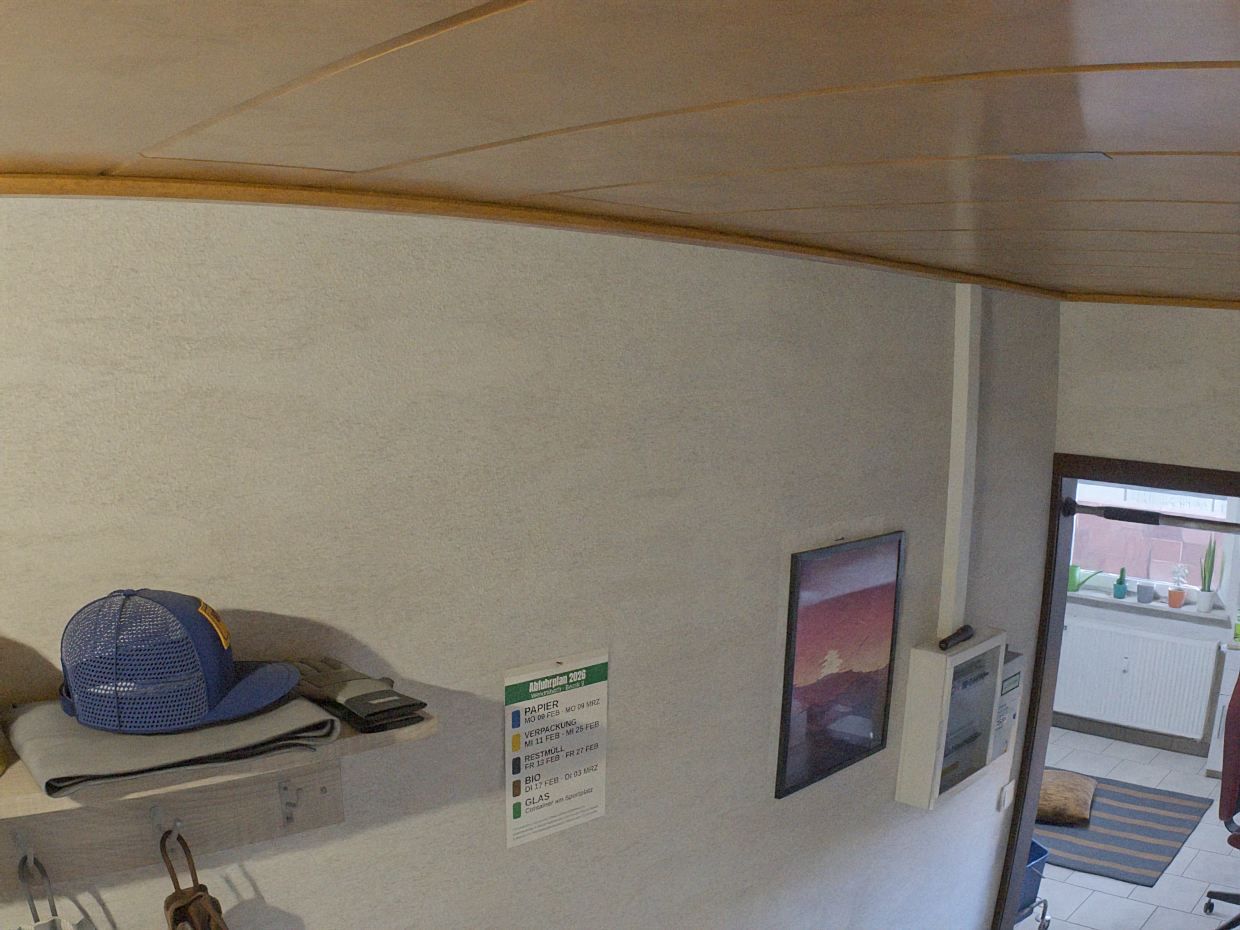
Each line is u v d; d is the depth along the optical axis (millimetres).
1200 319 2595
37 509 1083
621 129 916
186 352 1208
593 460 1689
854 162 1029
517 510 1591
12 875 1037
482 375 1526
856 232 1693
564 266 1613
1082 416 2878
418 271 1434
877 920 2509
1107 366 2813
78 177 1047
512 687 1604
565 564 1666
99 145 892
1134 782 5435
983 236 1612
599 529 1710
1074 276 2252
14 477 1060
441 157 1073
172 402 1200
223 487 1258
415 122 883
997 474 2680
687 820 1929
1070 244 1609
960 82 669
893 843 2505
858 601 2239
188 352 1209
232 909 1283
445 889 1543
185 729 993
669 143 979
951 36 564
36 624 1087
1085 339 2858
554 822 1687
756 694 2035
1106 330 2808
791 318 2009
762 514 1995
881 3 518
